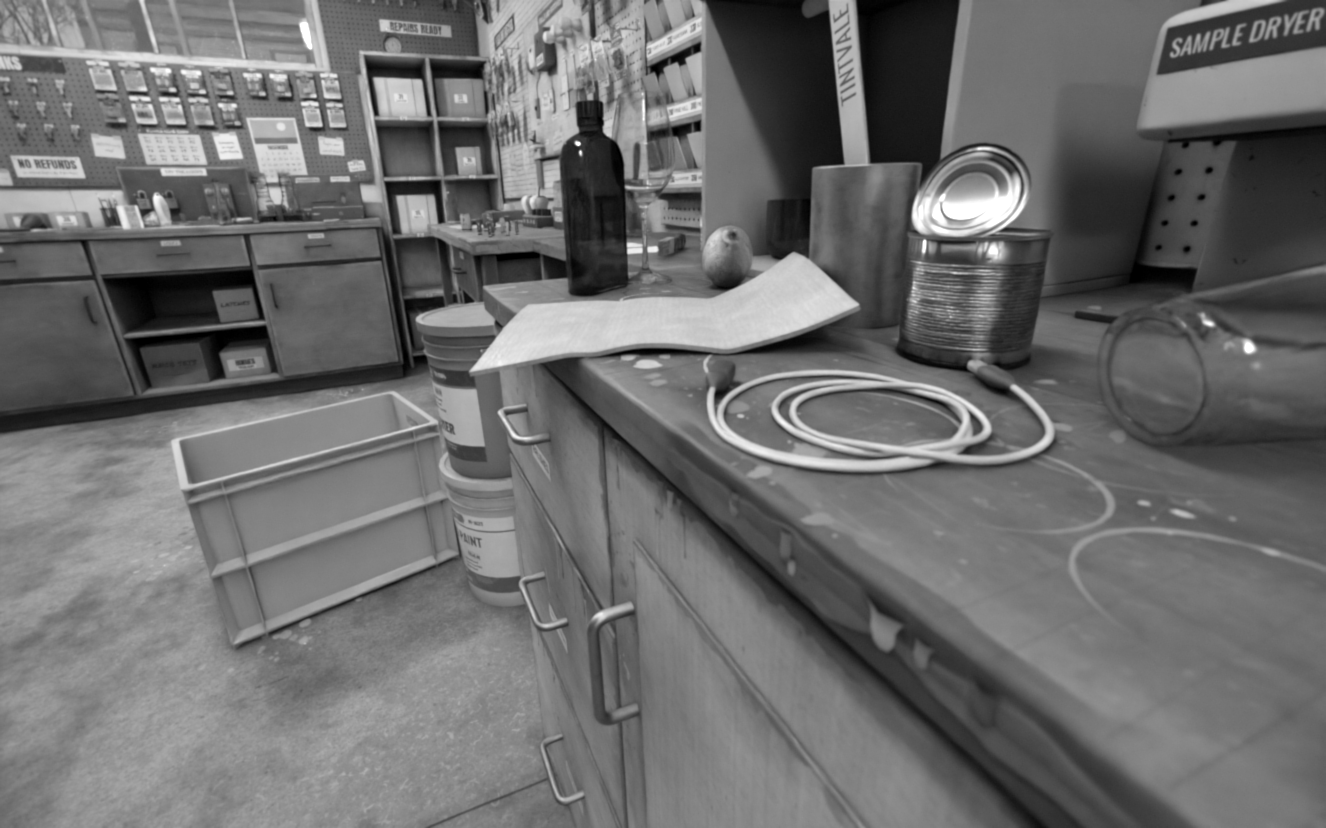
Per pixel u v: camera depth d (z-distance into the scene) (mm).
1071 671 149
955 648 162
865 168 469
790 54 881
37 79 3011
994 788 169
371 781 1105
